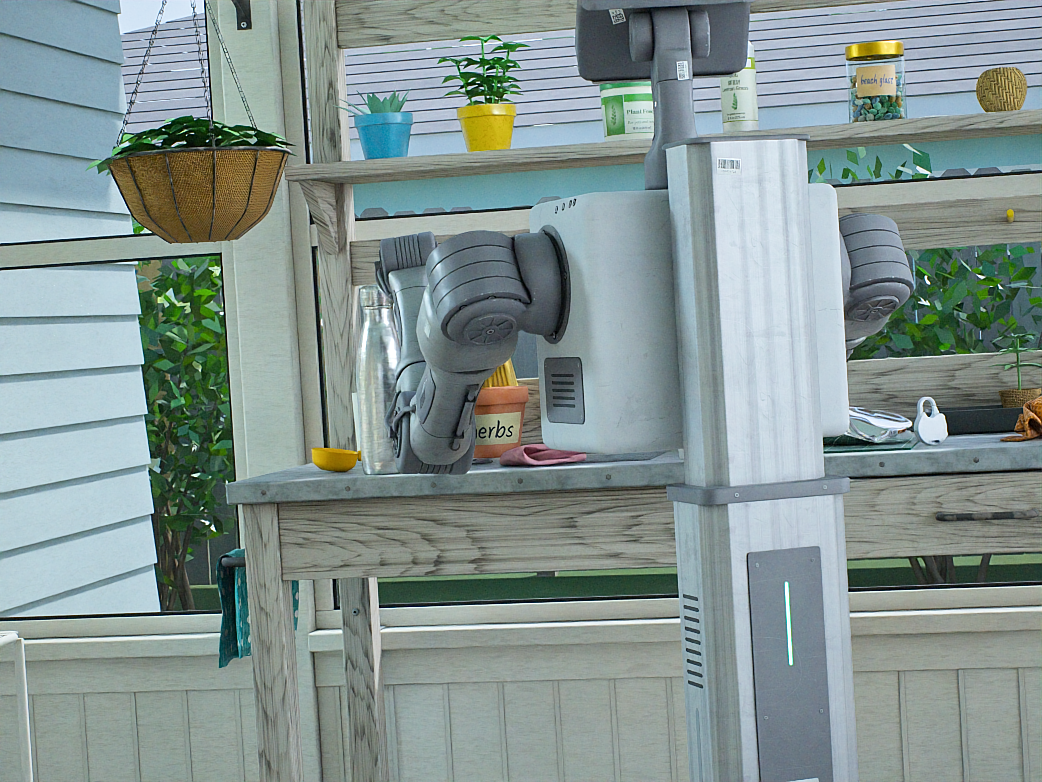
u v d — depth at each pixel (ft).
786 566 7.531
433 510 10.306
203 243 12.353
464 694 12.078
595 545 10.163
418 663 12.101
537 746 12.010
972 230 11.190
